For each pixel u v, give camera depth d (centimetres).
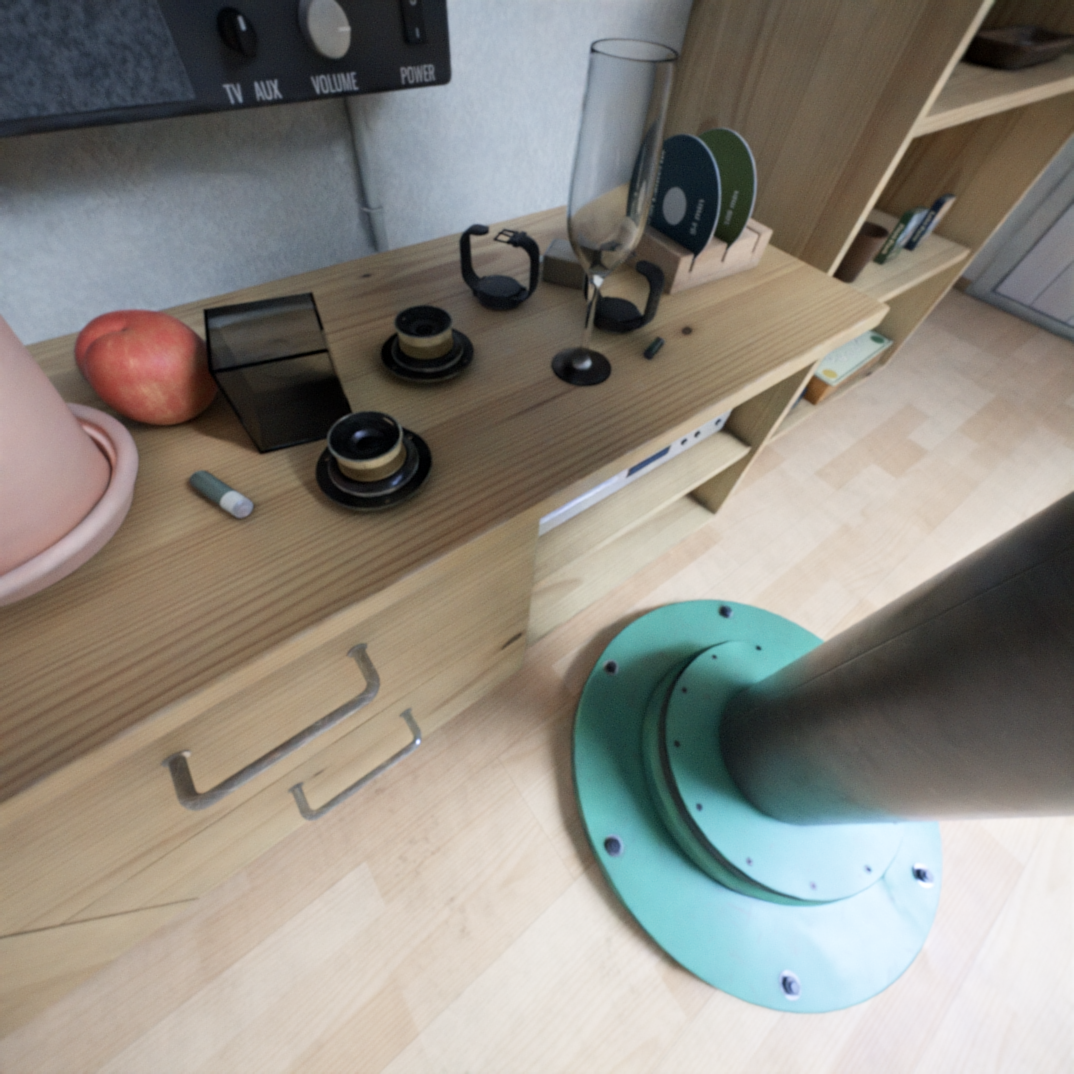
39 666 26.0
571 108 60.0
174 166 42.0
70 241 41.4
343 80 37.8
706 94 63.3
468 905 61.5
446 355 40.3
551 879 63.6
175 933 58.3
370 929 59.6
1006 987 59.9
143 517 31.9
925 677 31.6
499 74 52.4
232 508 31.2
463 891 62.3
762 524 100.7
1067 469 116.2
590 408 40.9
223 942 58.1
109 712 24.8
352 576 30.2
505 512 33.9
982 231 97.7
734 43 58.1
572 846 65.8
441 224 60.3
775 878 53.6
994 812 32.5
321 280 50.2
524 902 62.0
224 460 35.2
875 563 96.6
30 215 38.9
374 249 57.4
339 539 31.8
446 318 40.1
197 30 31.6
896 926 59.1
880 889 61.2
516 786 69.7
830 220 58.6
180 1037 53.4
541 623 75.5
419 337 38.1
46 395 26.4
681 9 59.7
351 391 40.4
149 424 36.8
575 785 67.6
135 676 25.9
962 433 121.7
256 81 34.9
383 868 63.2
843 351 114.6
